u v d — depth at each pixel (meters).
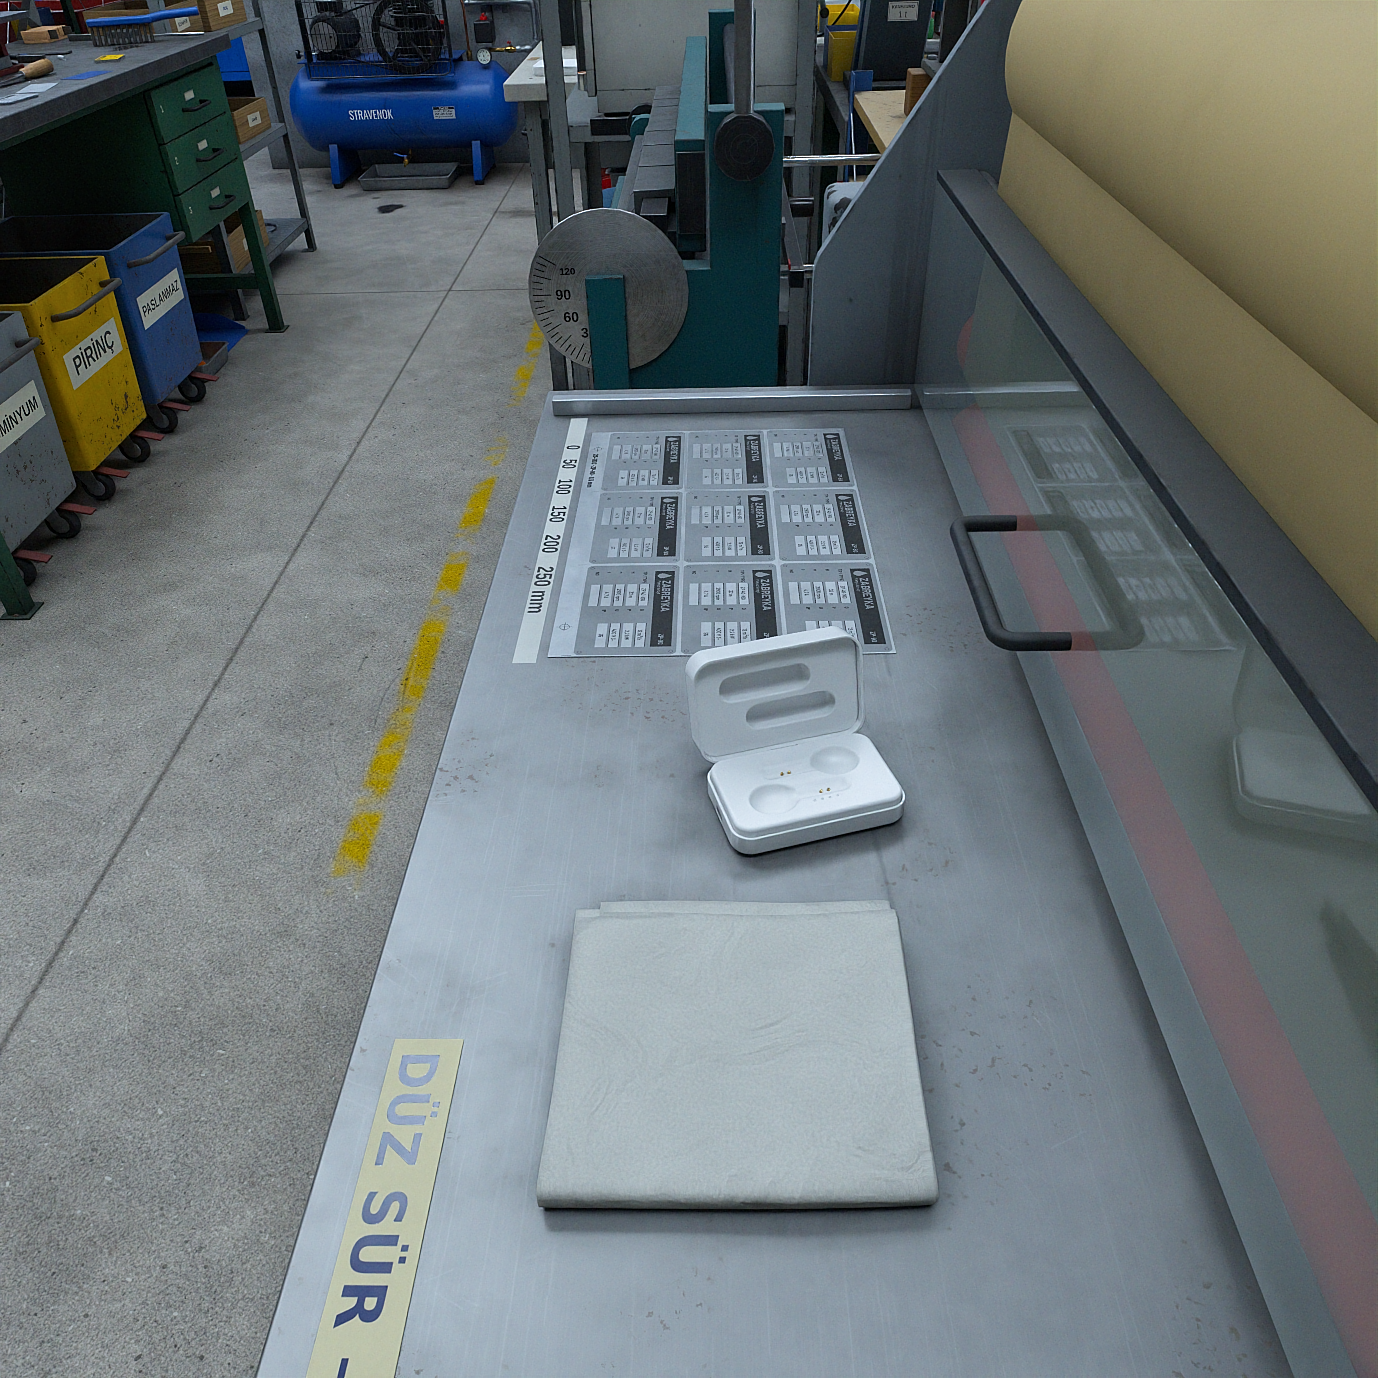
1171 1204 0.323
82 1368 1.121
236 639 2.173
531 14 5.063
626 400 0.785
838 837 0.447
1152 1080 0.356
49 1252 1.216
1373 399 0.289
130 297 2.714
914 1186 0.319
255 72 5.283
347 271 4.118
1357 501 0.301
